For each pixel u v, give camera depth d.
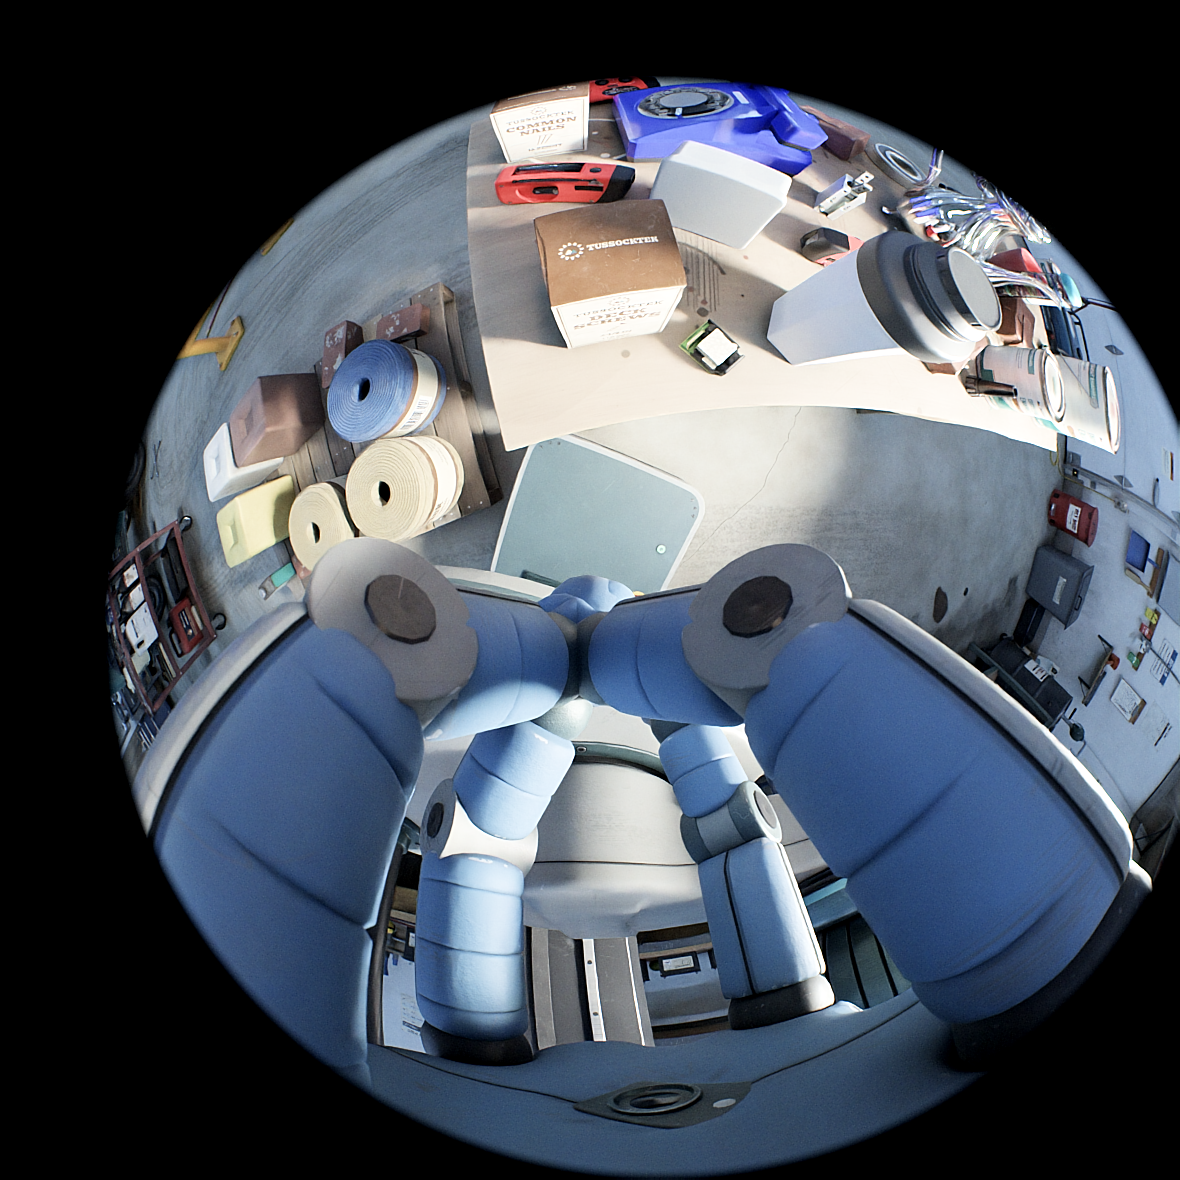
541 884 0.109
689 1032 0.665
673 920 0.154
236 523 0.388
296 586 0.774
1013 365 0.171
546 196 0.109
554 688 0.051
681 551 0.853
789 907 0.053
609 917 0.117
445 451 0.661
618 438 0.896
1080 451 0.816
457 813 0.051
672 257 0.119
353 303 0.401
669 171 0.078
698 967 0.829
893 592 1.352
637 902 0.118
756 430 0.931
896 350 0.135
